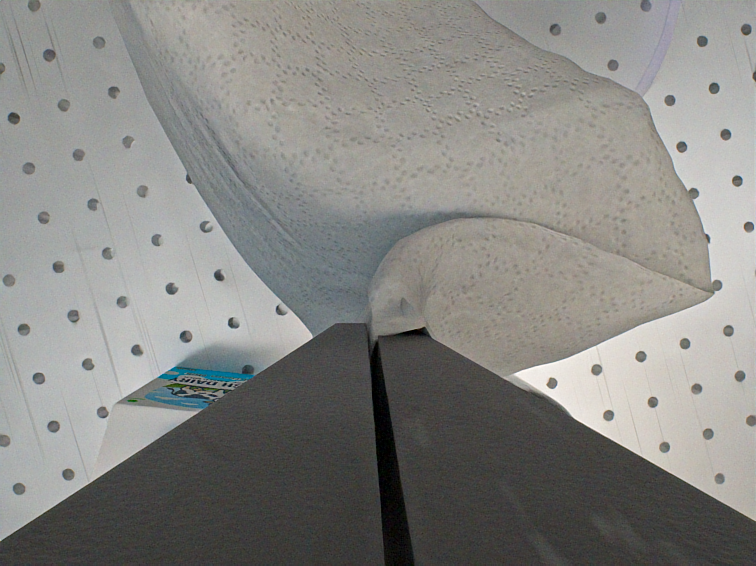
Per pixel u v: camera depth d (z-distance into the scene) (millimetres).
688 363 323
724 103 320
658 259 135
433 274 115
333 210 136
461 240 116
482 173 131
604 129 130
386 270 97
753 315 324
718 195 321
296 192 136
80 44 299
